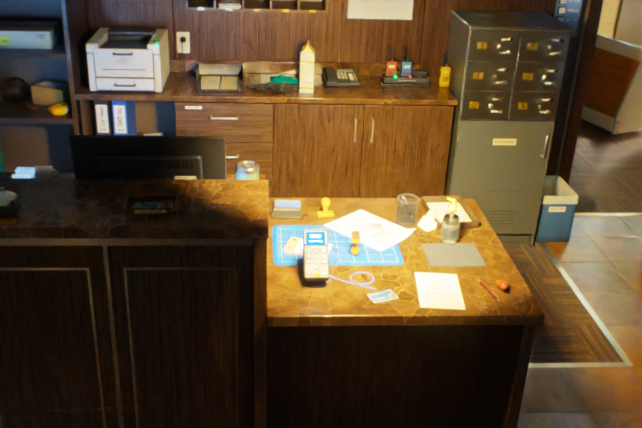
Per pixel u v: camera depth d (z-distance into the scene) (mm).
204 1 4092
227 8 3929
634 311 3897
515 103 4092
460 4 4278
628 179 5524
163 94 3940
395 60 4230
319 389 2899
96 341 2367
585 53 4459
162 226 2130
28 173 2761
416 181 4231
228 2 3957
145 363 2418
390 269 2567
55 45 3974
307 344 2807
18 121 3959
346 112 4032
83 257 2242
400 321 2322
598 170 5665
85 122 3986
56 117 3983
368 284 2472
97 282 2281
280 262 2579
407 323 2327
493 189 4304
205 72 4295
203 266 2282
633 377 3396
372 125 4033
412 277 2523
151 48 3857
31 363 2389
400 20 4294
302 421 2960
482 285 2481
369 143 4116
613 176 5567
